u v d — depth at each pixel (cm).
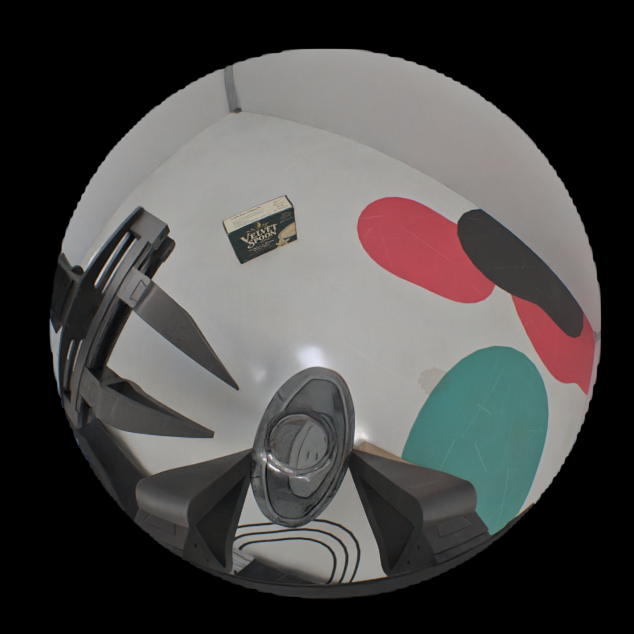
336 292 44.0
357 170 52.6
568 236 36.3
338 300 43.7
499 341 42.7
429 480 7.2
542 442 36.8
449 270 46.3
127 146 36.6
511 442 37.3
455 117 34.8
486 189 46.1
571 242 36.5
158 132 43.8
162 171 52.8
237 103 57.9
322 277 44.7
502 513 32.5
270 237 42.0
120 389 13.6
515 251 49.0
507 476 35.2
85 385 10.2
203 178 51.3
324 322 42.5
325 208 49.0
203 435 13.9
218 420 37.5
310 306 43.2
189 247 45.8
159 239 13.3
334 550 31.7
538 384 40.5
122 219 48.2
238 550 30.2
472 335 42.8
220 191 50.0
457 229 49.3
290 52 30.8
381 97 40.0
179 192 50.1
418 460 36.7
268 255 45.6
